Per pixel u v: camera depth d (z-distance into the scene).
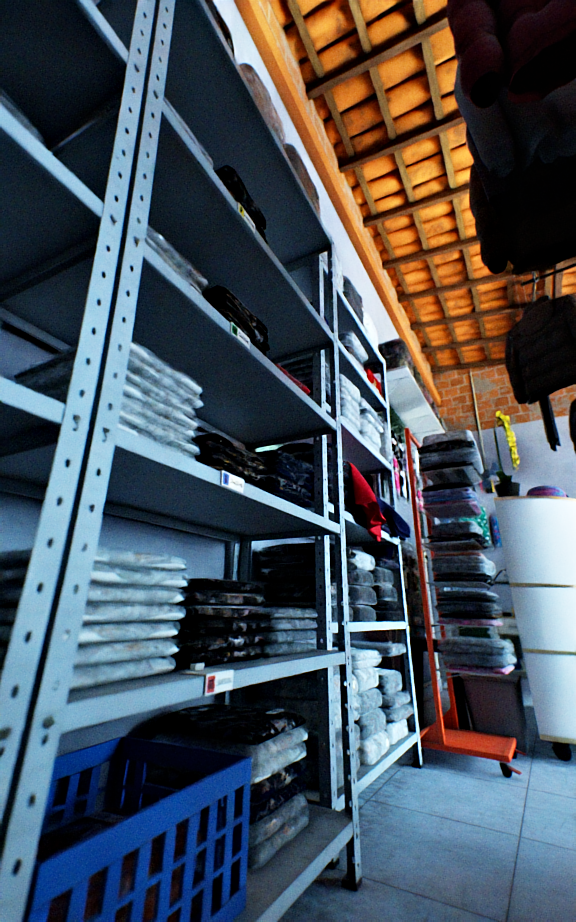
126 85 0.801
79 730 0.974
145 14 0.891
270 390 1.254
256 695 1.533
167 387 0.872
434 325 5.518
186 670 0.797
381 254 4.635
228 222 1.144
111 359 0.654
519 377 2.849
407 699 1.853
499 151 1.257
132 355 0.813
